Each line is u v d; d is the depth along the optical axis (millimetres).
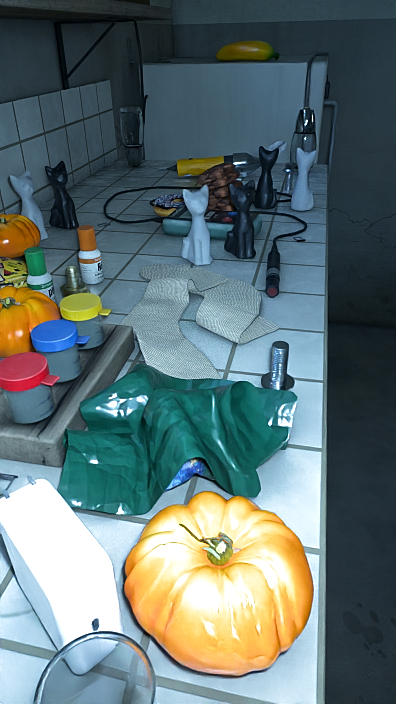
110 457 381
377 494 1465
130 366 533
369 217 2054
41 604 263
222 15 1798
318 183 1159
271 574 263
